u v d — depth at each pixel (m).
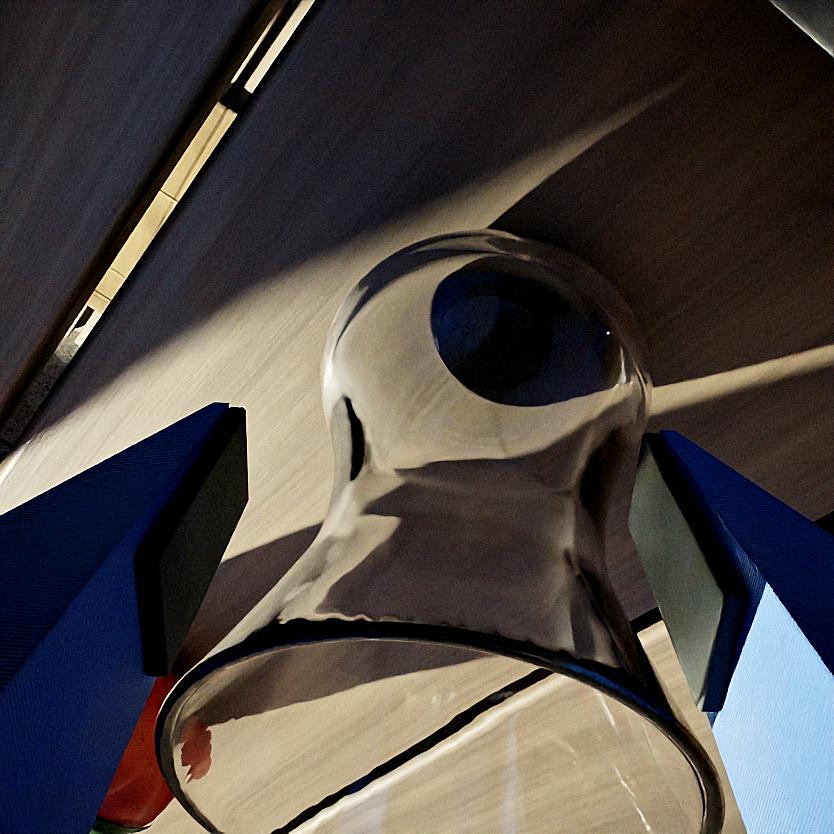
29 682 0.051
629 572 0.192
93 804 0.063
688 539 0.078
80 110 0.139
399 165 0.138
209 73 0.134
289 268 0.153
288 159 0.140
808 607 0.061
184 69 0.133
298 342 0.164
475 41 0.125
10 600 0.056
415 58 0.127
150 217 0.887
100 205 0.150
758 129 0.127
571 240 0.143
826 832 0.053
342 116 0.134
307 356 0.165
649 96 0.126
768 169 0.131
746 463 0.168
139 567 0.068
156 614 0.070
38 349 0.176
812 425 0.160
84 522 0.067
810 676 0.056
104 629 0.063
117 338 0.169
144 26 0.130
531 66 0.126
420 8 0.123
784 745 0.060
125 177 0.146
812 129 0.126
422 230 0.145
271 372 0.169
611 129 0.130
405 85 0.130
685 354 0.154
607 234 0.141
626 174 0.134
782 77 0.122
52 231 0.155
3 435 1.435
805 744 0.057
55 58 0.134
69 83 0.137
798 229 0.136
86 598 0.059
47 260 0.159
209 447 0.087
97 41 0.132
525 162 0.135
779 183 0.132
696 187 0.134
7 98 0.140
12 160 0.147
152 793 0.215
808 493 0.171
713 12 0.118
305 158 0.140
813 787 0.055
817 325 0.147
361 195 0.143
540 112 0.130
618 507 0.180
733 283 0.144
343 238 0.148
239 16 0.128
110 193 0.148
